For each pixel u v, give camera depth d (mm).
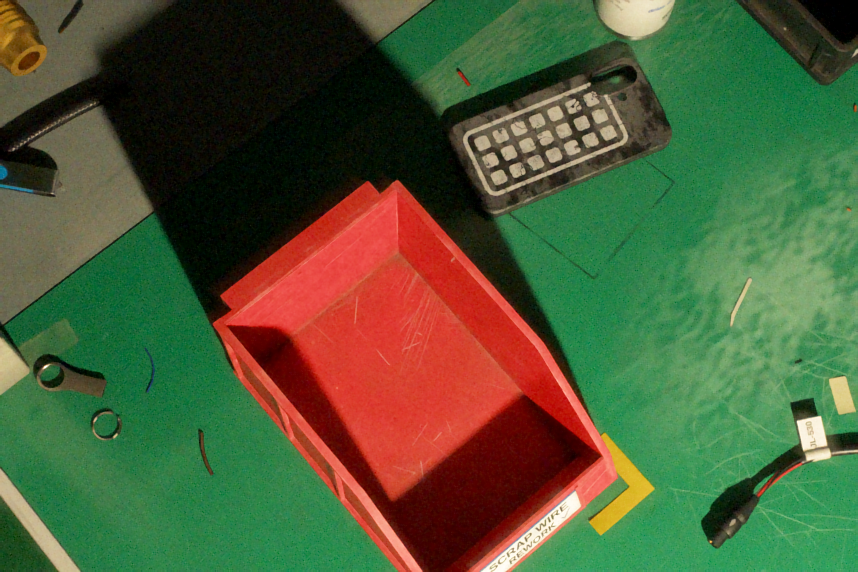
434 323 1109
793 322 1121
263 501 1077
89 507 1074
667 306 1123
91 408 1094
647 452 1091
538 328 1117
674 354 1112
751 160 1157
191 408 1095
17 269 1124
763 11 1173
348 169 1150
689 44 1184
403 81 1171
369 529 1063
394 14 1189
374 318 1109
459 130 1149
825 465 1091
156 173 1148
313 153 1153
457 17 1188
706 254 1135
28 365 1098
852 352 1115
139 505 1075
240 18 1186
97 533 1069
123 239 1131
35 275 1123
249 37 1181
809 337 1118
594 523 1074
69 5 1187
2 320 1113
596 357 1111
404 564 1034
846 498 1084
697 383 1106
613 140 1148
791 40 1167
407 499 1072
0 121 1158
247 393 1099
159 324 1113
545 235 1137
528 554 1035
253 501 1077
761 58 1182
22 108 1161
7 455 1084
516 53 1180
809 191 1151
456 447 1083
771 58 1182
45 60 1173
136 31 1181
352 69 1174
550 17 1189
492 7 1191
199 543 1068
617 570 1067
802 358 1113
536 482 1077
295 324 1089
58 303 1116
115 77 1170
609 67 1166
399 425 1087
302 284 1028
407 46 1180
